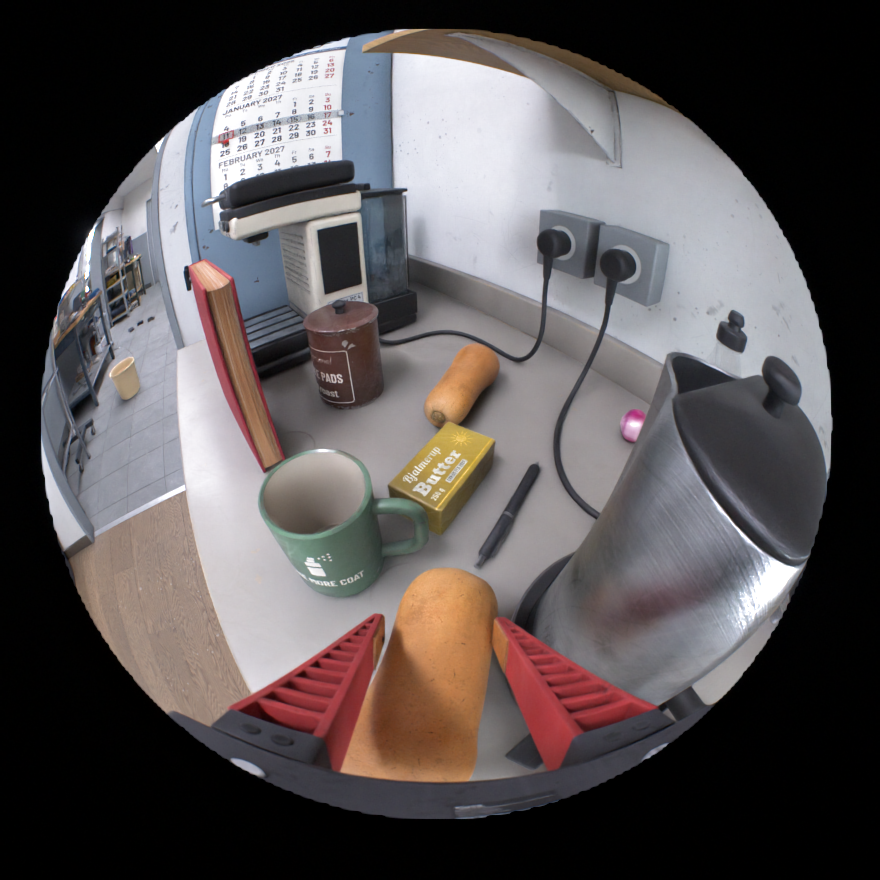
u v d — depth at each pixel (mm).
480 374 434
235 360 294
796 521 56
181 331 1130
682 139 227
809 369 216
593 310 501
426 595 157
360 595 270
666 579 97
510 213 543
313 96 491
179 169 745
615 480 357
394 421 437
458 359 450
